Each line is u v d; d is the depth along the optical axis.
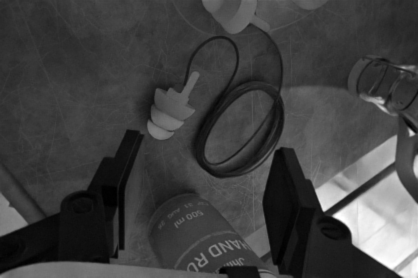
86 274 0.075
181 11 0.234
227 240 0.252
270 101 0.308
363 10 0.316
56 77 0.213
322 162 0.385
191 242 0.253
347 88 0.352
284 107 0.306
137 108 0.249
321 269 0.093
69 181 0.247
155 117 0.236
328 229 0.108
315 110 0.343
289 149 0.142
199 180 0.307
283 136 0.336
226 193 0.331
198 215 0.274
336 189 2.036
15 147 0.219
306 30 0.294
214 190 0.322
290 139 0.343
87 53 0.216
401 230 2.758
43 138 0.225
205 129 0.278
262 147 0.327
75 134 0.235
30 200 0.194
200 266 0.236
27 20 0.193
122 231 0.119
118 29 0.219
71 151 0.238
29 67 0.204
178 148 0.281
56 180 0.242
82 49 0.214
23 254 0.092
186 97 0.238
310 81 0.322
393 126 0.425
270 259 0.336
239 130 0.305
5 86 0.202
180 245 0.256
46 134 0.225
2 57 0.195
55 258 0.098
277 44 0.285
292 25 0.284
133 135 0.136
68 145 0.235
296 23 0.286
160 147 0.272
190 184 0.304
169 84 0.253
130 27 0.222
